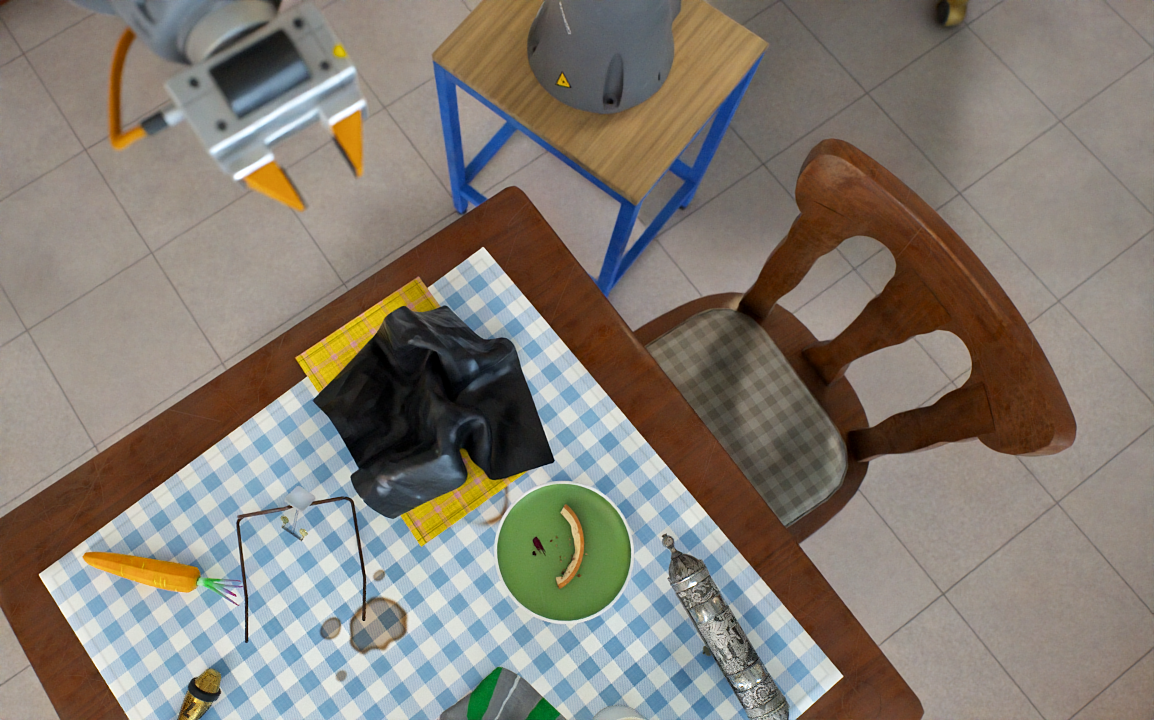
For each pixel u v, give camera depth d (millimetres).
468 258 961
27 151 1838
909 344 1708
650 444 906
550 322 941
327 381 924
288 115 458
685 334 1220
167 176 1820
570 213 1788
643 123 1214
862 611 1581
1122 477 1637
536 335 937
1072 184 1791
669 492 893
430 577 874
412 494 854
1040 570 1595
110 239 1785
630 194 1187
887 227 950
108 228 1791
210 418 918
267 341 1725
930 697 1542
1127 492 1630
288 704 845
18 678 1568
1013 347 877
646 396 919
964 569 1597
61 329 1736
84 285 1760
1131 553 1601
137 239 1784
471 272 957
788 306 1731
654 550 878
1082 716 1531
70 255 1777
